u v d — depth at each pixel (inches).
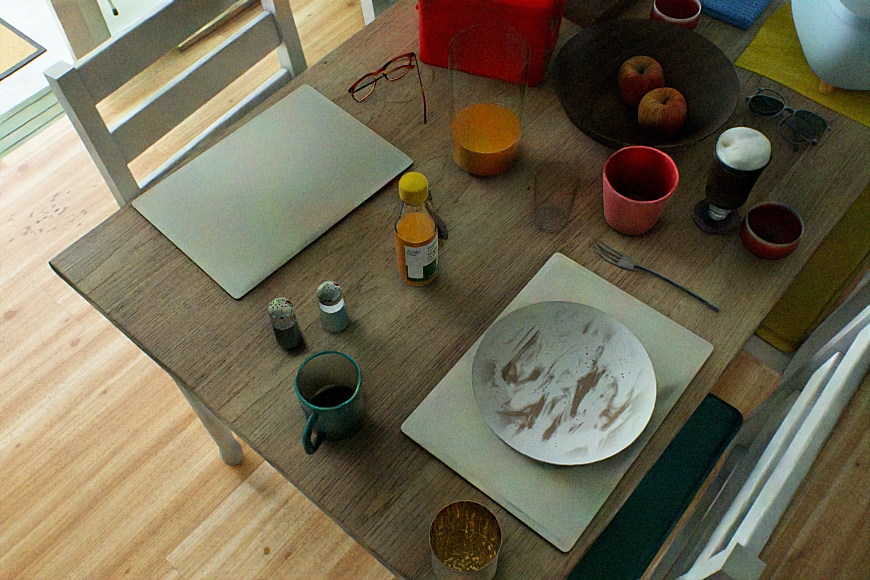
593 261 49.81
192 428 76.51
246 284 48.93
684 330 46.90
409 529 41.25
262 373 46.03
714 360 46.12
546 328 46.64
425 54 58.49
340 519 41.58
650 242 50.52
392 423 44.32
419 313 48.00
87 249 50.76
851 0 51.69
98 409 77.66
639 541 51.47
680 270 49.38
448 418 44.17
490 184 53.13
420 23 56.67
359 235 51.07
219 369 46.20
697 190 52.66
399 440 43.79
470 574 36.93
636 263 49.70
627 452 43.02
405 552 40.64
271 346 46.94
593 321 46.54
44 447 75.68
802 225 48.36
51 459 75.05
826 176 53.14
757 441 48.77
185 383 45.80
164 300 48.69
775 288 48.62
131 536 71.19
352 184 52.95
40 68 102.61
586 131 51.83
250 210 51.92
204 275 49.61
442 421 44.08
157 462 74.77
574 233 50.95
